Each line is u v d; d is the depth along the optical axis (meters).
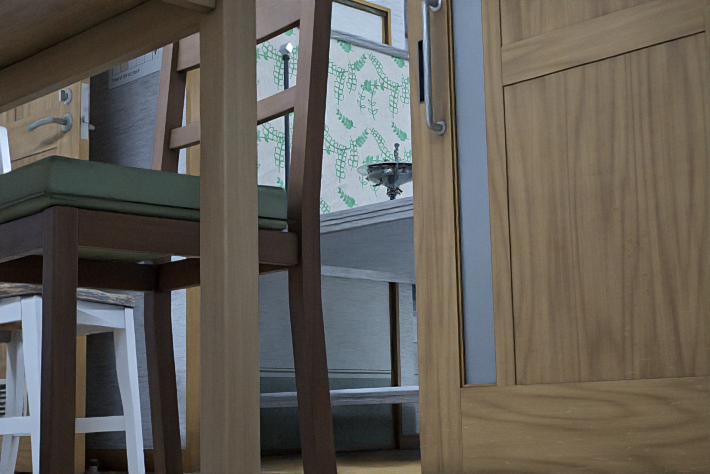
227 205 1.334
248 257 1.346
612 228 2.380
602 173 2.410
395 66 5.460
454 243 2.676
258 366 1.336
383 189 5.296
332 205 5.056
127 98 3.688
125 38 1.544
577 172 2.455
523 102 2.575
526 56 2.577
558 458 2.418
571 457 2.396
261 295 4.795
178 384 3.357
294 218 1.628
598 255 2.399
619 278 2.358
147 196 1.463
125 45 1.542
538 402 2.467
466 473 2.589
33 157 3.443
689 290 2.243
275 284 4.854
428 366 2.698
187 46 1.962
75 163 1.406
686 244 2.257
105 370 3.635
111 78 3.764
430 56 2.732
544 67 2.538
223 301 1.318
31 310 2.609
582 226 2.433
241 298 1.331
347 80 5.220
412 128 2.805
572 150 2.469
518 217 2.556
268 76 4.887
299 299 1.605
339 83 5.182
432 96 2.768
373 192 5.248
